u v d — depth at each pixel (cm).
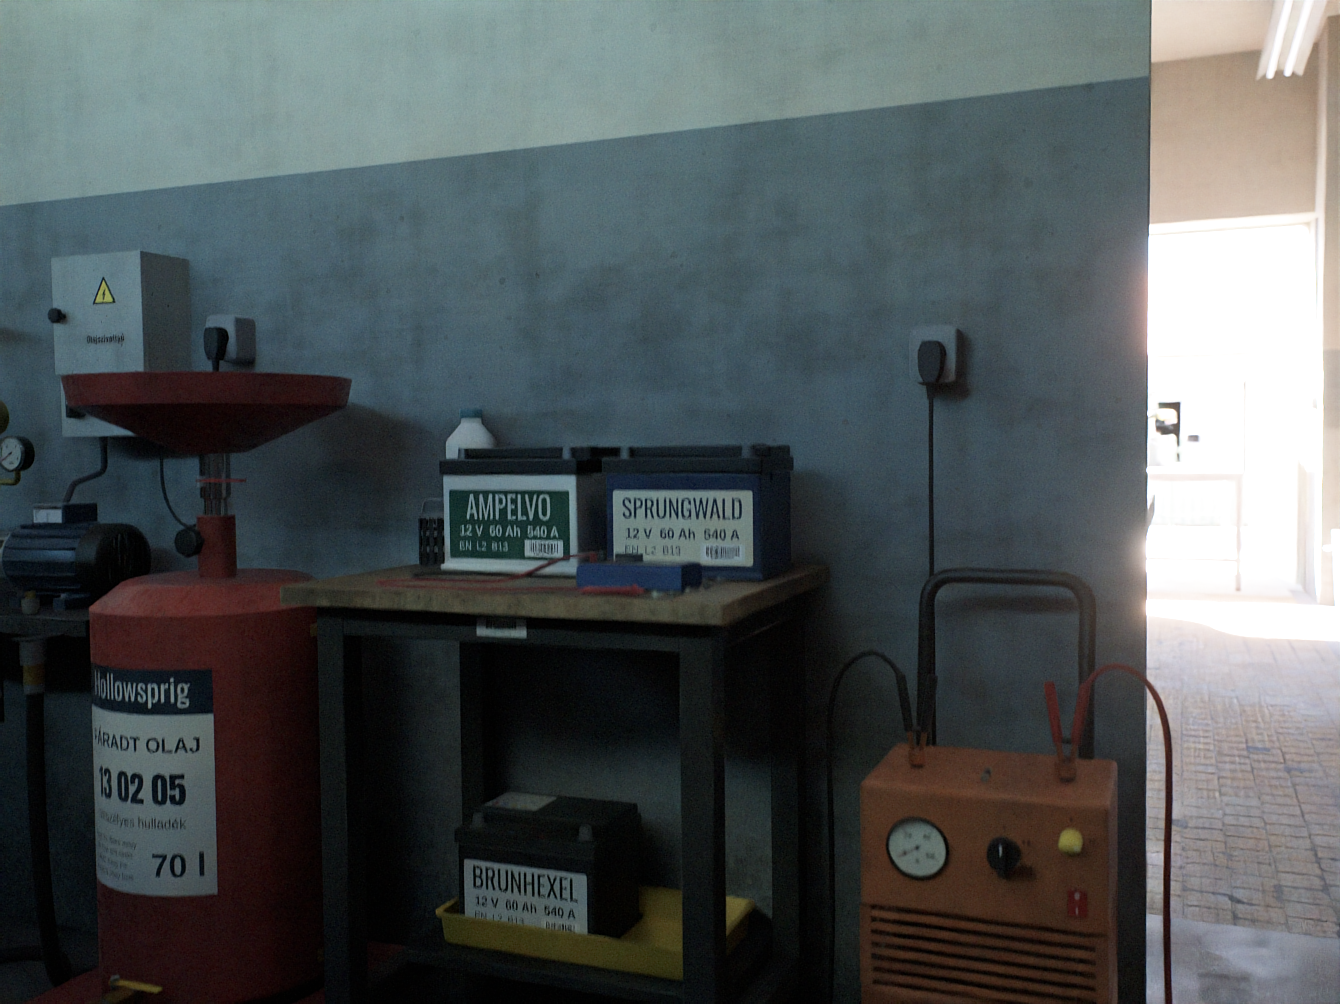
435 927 205.7
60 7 250.7
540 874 188.0
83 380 184.9
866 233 191.5
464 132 217.3
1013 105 182.5
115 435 236.1
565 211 210.6
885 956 168.0
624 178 206.3
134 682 186.8
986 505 186.5
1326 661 554.6
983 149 184.4
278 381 187.6
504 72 213.8
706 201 201.0
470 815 213.1
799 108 194.6
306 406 193.5
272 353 235.0
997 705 187.2
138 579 200.2
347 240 227.5
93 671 193.5
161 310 235.0
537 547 185.7
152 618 185.6
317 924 198.8
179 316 239.2
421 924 228.0
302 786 195.5
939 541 189.3
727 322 200.6
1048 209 181.3
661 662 207.6
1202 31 742.1
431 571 192.3
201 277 240.5
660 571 161.0
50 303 255.4
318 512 232.6
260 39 232.7
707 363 202.2
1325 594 732.9
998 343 184.8
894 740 193.3
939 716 190.5
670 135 202.9
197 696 186.2
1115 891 165.7
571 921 186.3
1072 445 181.5
